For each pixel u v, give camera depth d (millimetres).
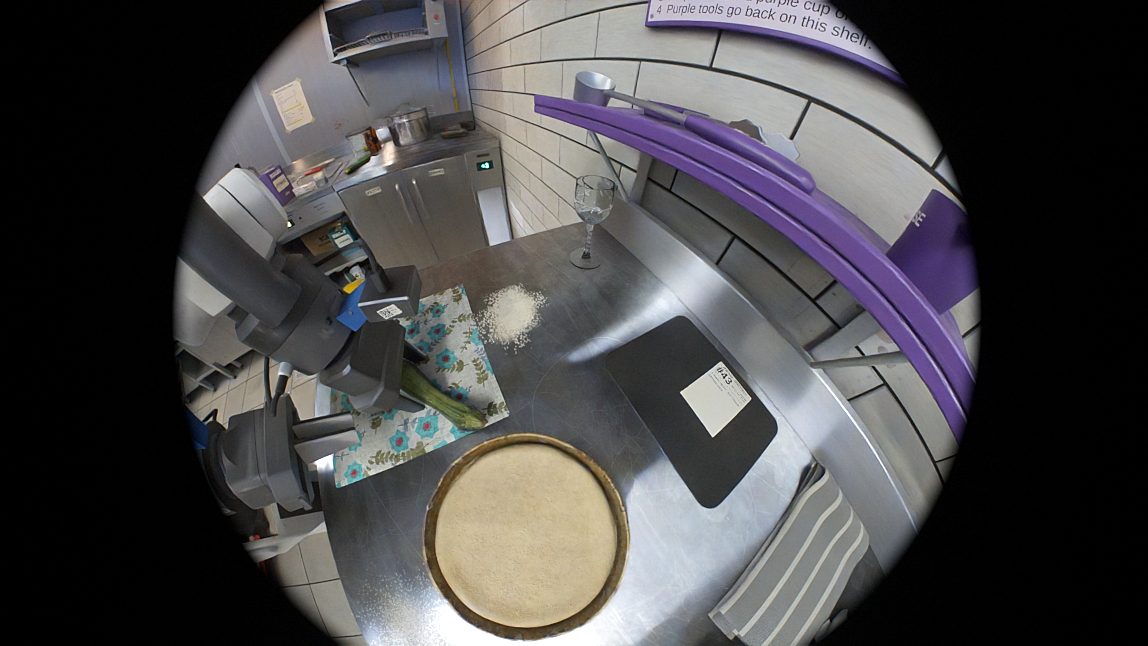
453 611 136
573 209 714
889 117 83
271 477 85
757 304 294
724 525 206
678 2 168
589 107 189
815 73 120
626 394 302
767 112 189
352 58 588
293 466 106
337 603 398
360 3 369
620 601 159
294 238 893
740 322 320
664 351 347
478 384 296
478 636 123
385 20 604
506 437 246
